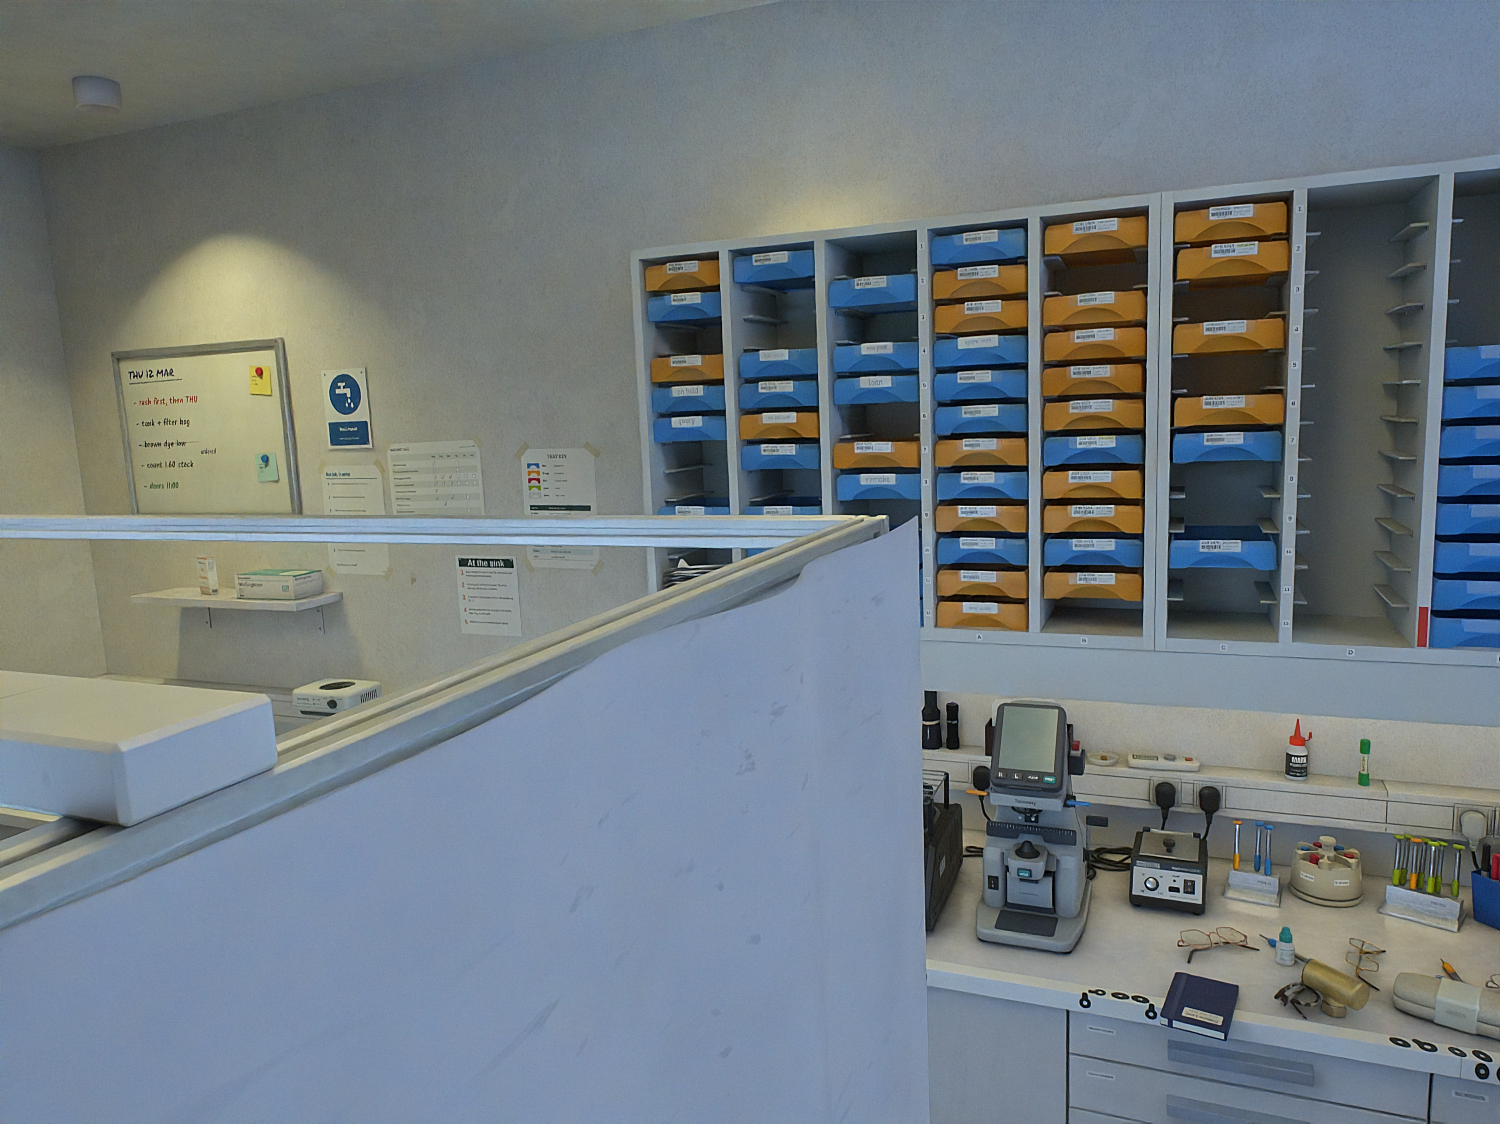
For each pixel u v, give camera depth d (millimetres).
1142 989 1658
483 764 245
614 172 2402
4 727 201
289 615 2995
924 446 1945
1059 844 1853
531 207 2497
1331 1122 1557
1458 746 1931
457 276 2606
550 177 2466
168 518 886
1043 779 1768
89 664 3278
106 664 3327
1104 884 2018
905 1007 627
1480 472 1634
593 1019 301
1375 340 1868
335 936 204
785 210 2262
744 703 380
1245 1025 1563
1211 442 1775
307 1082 199
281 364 2845
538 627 2673
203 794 204
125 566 3225
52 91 2577
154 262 2988
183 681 3170
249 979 187
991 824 1885
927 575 1980
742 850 385
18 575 3073
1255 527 1974
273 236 2809
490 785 247
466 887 239
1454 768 1939
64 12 2101
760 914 396
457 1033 237
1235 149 1923
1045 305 1838
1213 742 2093
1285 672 1773
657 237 2386
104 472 3197
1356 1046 1509
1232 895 1940
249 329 2890
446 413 2681
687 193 2342
